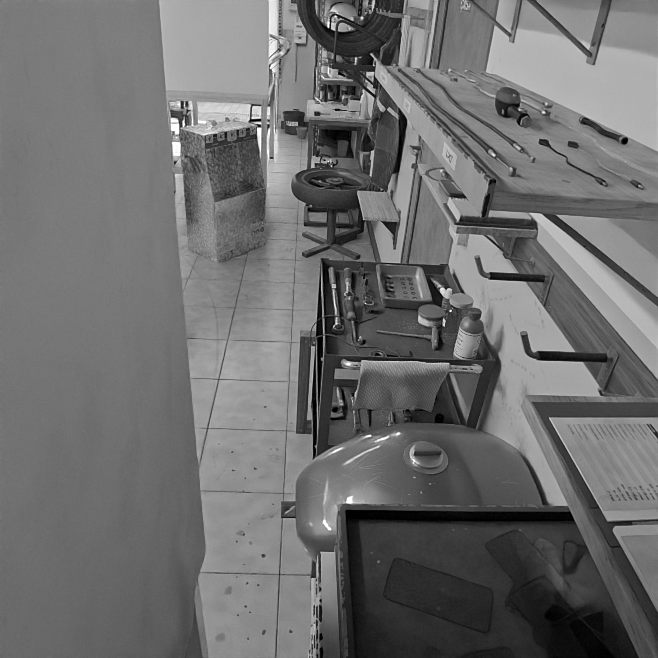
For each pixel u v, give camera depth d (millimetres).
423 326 1575
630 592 447
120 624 393
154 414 501
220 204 3406
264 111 4367
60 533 289
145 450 468
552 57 1154
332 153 5696
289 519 1911
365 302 1618
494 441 1200
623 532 489
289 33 6429
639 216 575
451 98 1029
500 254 1436
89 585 333
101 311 335
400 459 1109
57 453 283
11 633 229
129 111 388
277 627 1580
